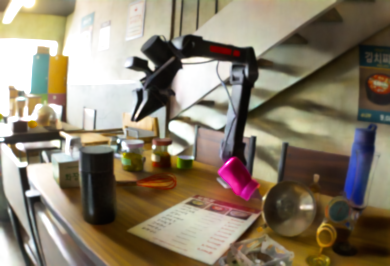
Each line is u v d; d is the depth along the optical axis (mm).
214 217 658
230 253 395
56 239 276
